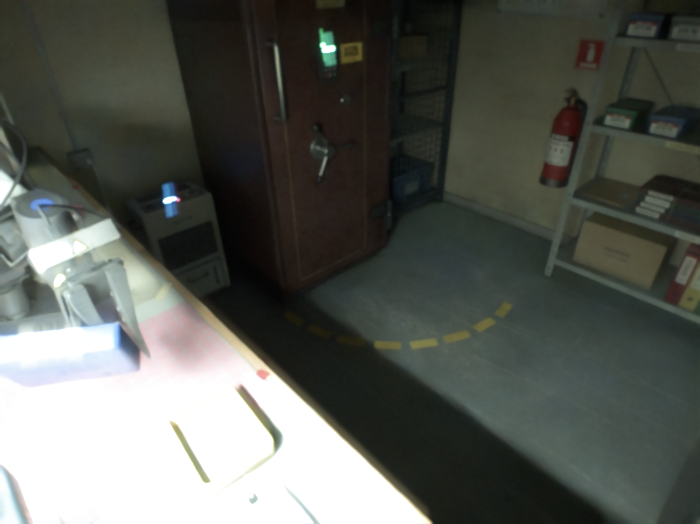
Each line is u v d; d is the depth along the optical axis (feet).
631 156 7.556
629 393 5.878
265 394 2.303
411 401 5.861
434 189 10.587
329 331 7.050
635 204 6.727
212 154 7.169
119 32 6.166
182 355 2.551
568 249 8.179
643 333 6.849
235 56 5.536
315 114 6.302
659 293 7.006
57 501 1.835
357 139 7.071
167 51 6.698
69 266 1.703
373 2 6.216
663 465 4.997
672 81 6.717
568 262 7.813
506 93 8.786
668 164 7.190
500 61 8.619
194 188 7.189
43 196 1.772
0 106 5.582
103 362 1.647
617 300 7.554
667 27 5.817
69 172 6.433
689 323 7.016
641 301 7.516
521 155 9.067
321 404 5.851
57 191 4.625
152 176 7.304
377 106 7.086
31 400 2.290
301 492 1.860
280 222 6.653
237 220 7.446
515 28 8.159
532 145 8.808
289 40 5.559
